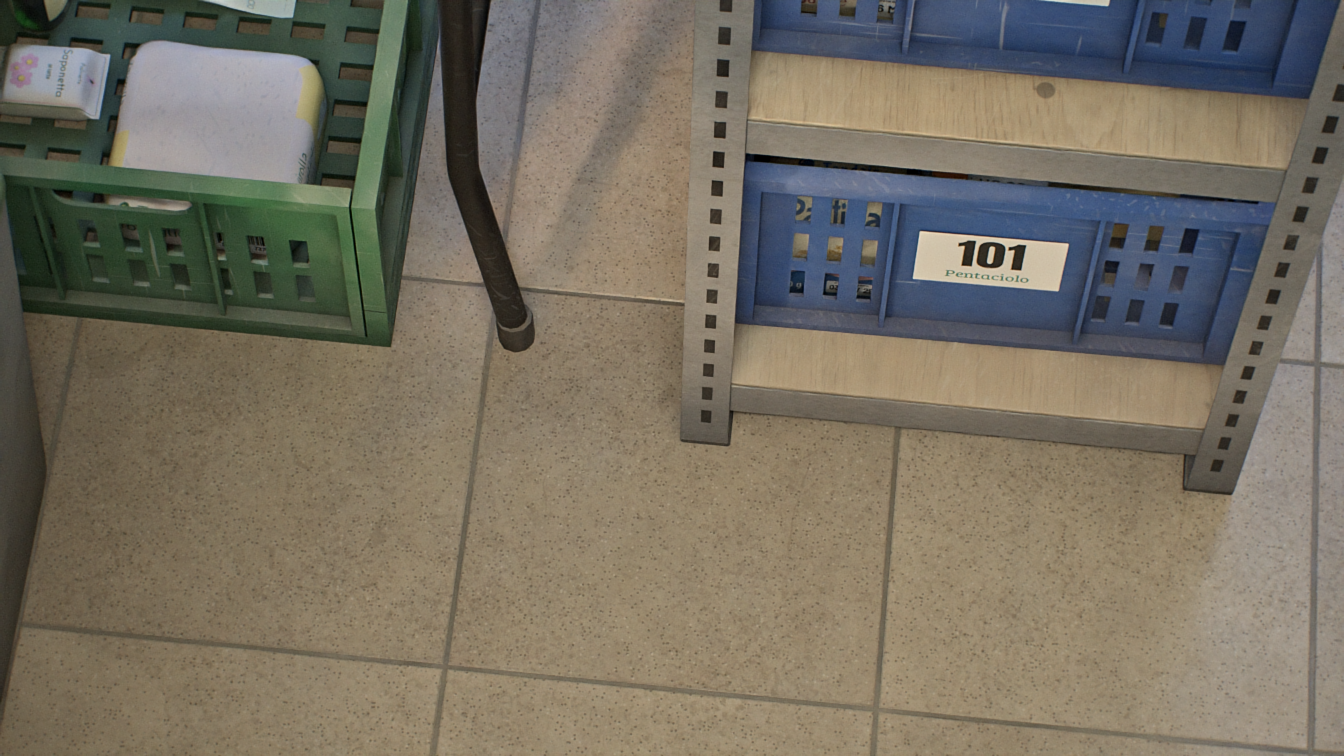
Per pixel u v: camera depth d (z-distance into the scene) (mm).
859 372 2731
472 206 2708
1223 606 2754
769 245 2658
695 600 2751
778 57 2413
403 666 2722
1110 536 2781
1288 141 2387
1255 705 2717
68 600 2744
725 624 2742
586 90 2965
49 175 2670
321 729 2697
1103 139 2386
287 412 2822
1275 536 2783
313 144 2882
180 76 2881
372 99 2704
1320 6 2297
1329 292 2884
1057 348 2729
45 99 2904
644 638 2735
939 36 2392
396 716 2703
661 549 2770
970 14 2366
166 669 2718
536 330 2859
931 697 2716
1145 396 2725
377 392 2831
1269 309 2535
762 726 2703
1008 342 2728
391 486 2793
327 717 2702
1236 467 2754
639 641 2734
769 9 2384
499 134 2944
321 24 2978
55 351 2845
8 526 2636
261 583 2753
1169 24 2354
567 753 2691
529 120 2950
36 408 2702
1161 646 2738
